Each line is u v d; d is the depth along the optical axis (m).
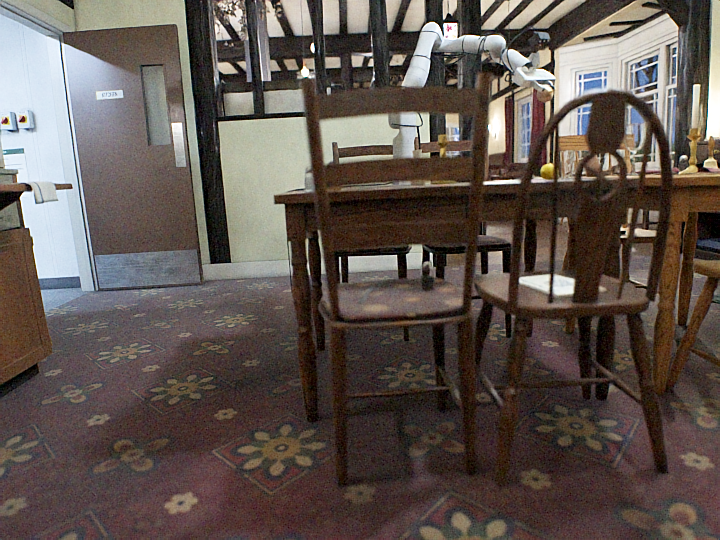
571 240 2.035
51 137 3.543
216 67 3.584
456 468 1.186
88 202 3.440
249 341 2.258
